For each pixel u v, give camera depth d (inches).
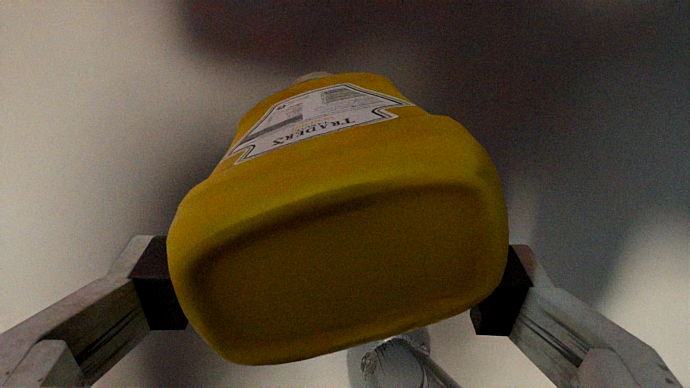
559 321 3.36
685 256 13.14
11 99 12.35
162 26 12.83
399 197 2.80
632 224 13.14
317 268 2.98
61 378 2.77
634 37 13.76
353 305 3.16
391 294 3.14
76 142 12.34
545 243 12.91
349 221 2.85
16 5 12.62
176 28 12.85
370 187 2.71
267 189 2.81
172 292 3.57
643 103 13.55
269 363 3.27
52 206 12.13
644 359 2.91
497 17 13.53
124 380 11.79
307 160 2.95
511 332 3.89
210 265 2.88
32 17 12.61
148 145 12.46
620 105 13.50
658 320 12.89
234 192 2.93
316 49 13.06
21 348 2.78
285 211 2.73
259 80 12.85
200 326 3.05
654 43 13.78
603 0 13.82
